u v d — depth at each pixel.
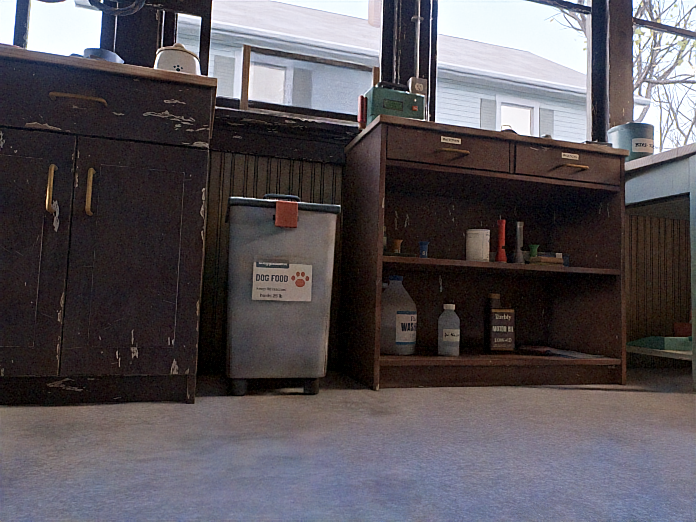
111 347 1.191
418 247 2.002
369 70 1.969
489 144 1.679
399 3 2.065
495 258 1.766
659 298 2.352
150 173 1.236
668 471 0.869
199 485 0.733
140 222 1.222
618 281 1.815
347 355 1.779
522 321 2.117
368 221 1.640
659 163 1.874
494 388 1.626
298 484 0.750
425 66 2.076
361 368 1.626
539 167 1.730
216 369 1.769
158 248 1.231
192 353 1.241
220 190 1.810
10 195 1.147
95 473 0.765
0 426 0.998
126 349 1.200
